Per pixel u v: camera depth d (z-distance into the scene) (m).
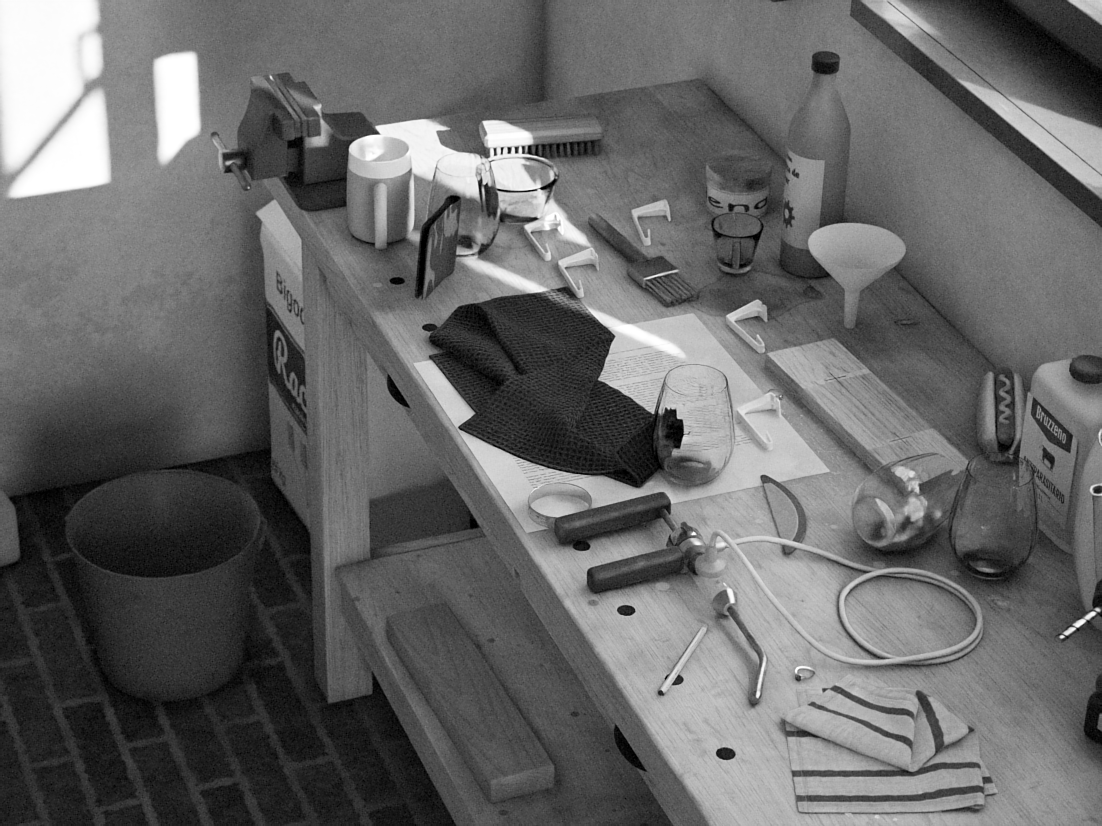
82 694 3.971
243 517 4.002
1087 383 2.722
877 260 3.155
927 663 2.613
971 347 3.142
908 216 3.250
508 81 4.363
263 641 4.090
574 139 3.529
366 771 3.832
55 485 4.436
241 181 3.362
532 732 3.463
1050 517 2.792
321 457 3.734
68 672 4.015
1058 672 2.610
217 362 4.431
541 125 3.532
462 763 3.466
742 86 3.643
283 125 3.339
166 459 4.490
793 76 3.486
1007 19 3.163
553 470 2.899
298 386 4.179
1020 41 3.109
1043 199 2.940
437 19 4.258
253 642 4.087
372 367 3.967
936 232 3.189
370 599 3.770
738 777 2.465
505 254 3.315
